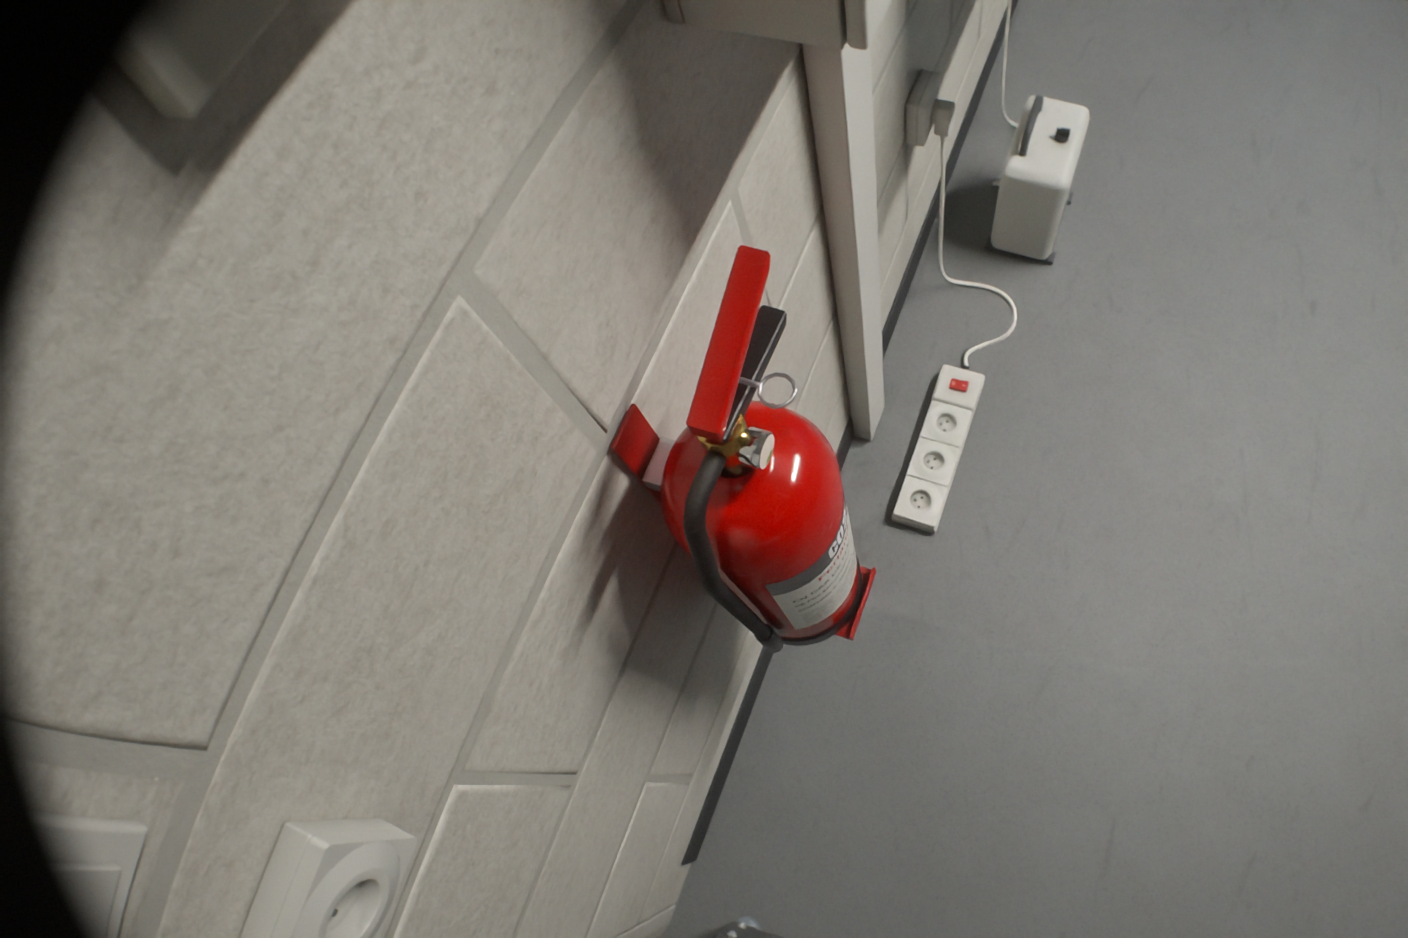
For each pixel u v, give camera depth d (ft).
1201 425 4.752
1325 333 4.920
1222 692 4.216
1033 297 5.125
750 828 4.129
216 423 0.862
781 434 1.862
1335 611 4.320
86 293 0.655
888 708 4.298
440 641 1.444
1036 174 4.487
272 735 1.080
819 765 4.218
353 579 1.174
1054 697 4.265
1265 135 5.504
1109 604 4.418
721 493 1.809
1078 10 6.039
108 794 0.810
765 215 2.398
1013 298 5.131
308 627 1.105
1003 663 4.343
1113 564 4.494
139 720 0.842
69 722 0.739
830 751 4.239
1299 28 5.889
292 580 1.056
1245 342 4.928
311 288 0.941
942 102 3.718
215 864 1.011
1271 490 4.585
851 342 3.772
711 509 1.811
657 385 2.027
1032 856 4.000
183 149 0.711
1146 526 4.558
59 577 0.701
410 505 1.260
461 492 1.384
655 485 2.046
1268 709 4.168
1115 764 4.128
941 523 4.639
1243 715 4.167
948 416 4.756
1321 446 4.660
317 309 0.961
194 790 0.957
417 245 1.099
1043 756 4.165
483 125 1.147
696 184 1.894
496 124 1.173
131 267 0.698
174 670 0.883
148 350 0.748
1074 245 5.246
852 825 4.105
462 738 1.607
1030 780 4.128
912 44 3.444
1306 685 4.195
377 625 1.258
